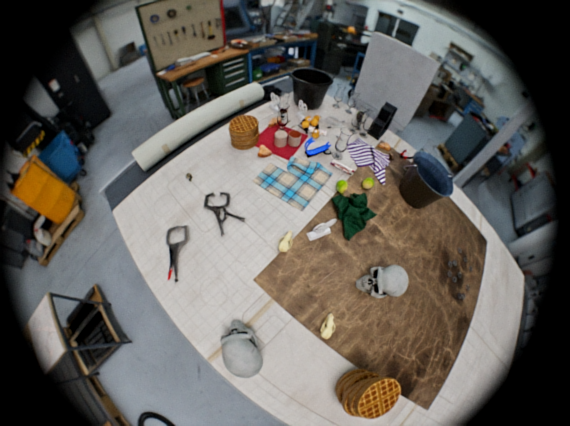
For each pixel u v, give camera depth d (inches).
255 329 26.44
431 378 19.92
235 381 22.04
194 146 43.79
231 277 30.16
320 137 46.54
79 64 55.96
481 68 91.36
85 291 50.25
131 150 86.89
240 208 36.10
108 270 56.31
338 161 42.83
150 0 131.26
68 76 54.54
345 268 31.37
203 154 42.47
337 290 29.59
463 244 33.70
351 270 31.21
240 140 40.38
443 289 28.84
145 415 31.07
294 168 40.86
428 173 37.00
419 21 108.42
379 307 28.05
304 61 129.14
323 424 18.02
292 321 27.25
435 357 22.10
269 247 32.84
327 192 38.55
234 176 39.56
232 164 41.10
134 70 170.23
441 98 101.91
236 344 20.18
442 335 24.16
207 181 38.80
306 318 27.43
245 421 36.28
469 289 28.19
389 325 26.41
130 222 33.61
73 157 65.70
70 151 63.82
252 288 29.50
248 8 112.37
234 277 30.19
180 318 26.25
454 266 31.12
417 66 35.45
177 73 65.23
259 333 26.17
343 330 26.43
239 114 52.47
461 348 21.78
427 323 25.85
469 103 126.81
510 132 34.16
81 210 65.06
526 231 59.22
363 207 34.36
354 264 31.71
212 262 31.13
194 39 69.01
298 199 37.29
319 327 26.74
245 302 28.39
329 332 25.03
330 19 167.14
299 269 31.16
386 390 14.81
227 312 27.46
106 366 37.55
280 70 118.63
